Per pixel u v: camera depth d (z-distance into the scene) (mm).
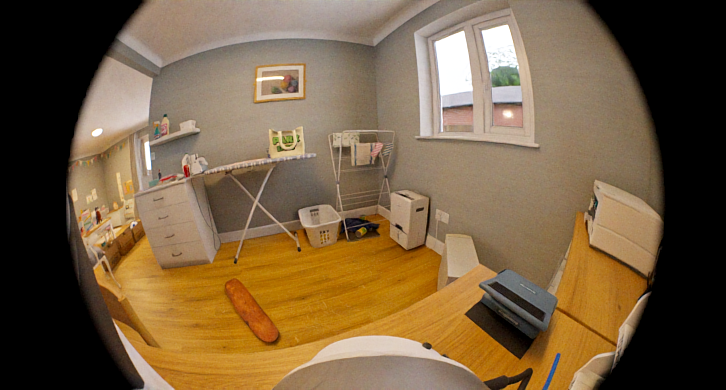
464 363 135
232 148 1553
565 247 558
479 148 1042
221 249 1593
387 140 2053
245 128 1559
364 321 932
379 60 1823
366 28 1491
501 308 175
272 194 1885
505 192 922
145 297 609
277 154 1467
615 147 214
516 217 866
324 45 1603
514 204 872
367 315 976
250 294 1014
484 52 883
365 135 2164
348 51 1739
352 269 1417
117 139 1289
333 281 1280
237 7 658
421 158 1600
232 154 1570
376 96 2070
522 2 295
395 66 1603
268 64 1433
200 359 106
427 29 1118
